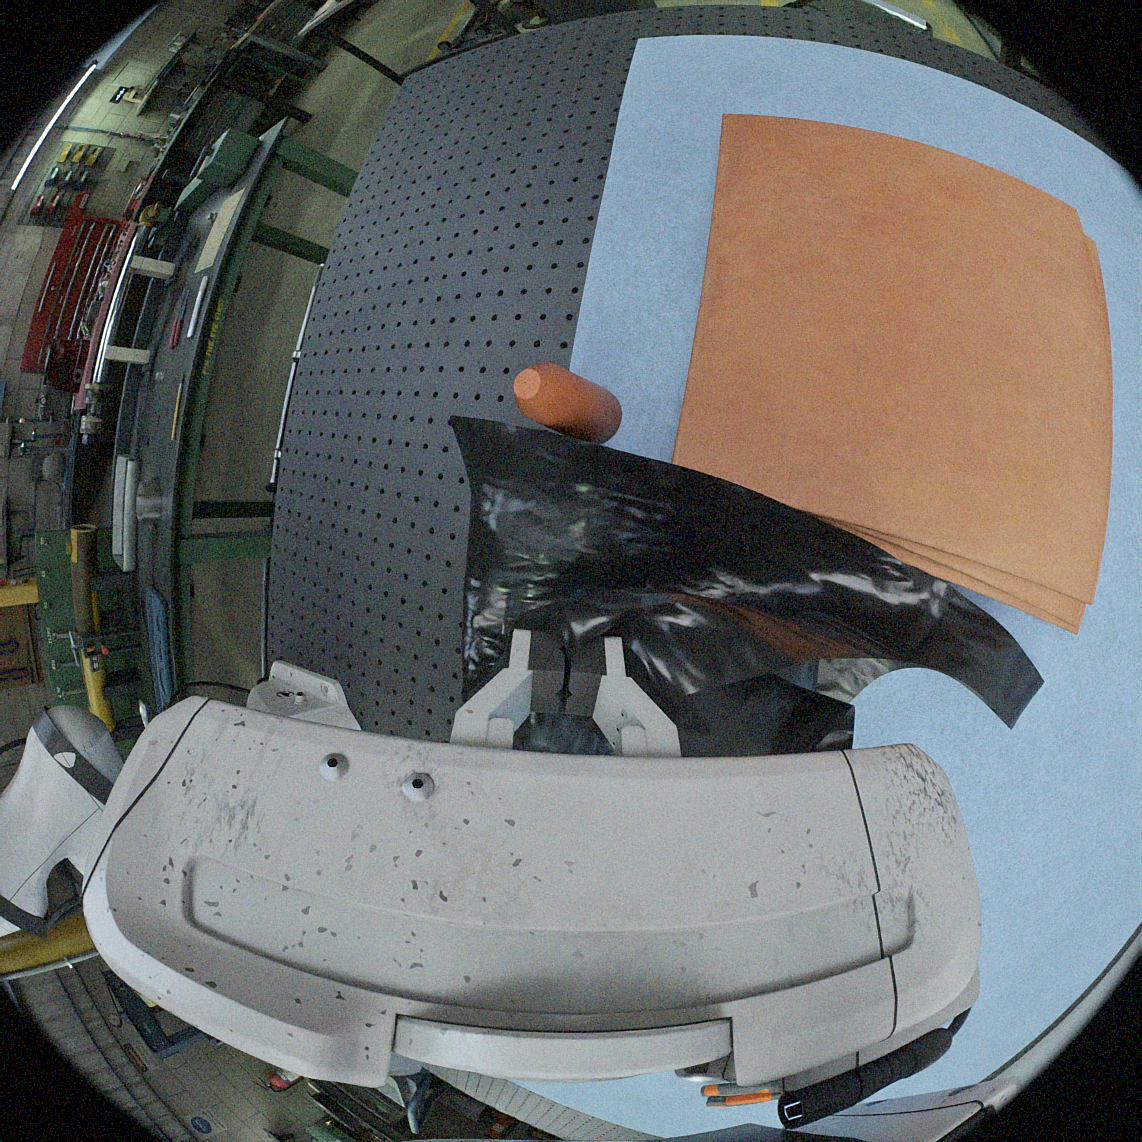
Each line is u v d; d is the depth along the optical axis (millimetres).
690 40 264
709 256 259
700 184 297
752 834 81
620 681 124
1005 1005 172
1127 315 127
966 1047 181
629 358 342
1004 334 176
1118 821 150
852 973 54
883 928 62
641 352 337
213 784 75
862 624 247
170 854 60
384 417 464
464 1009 52
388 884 68
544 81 347
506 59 364
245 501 1557
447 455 429
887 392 222
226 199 757
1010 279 164
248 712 92
